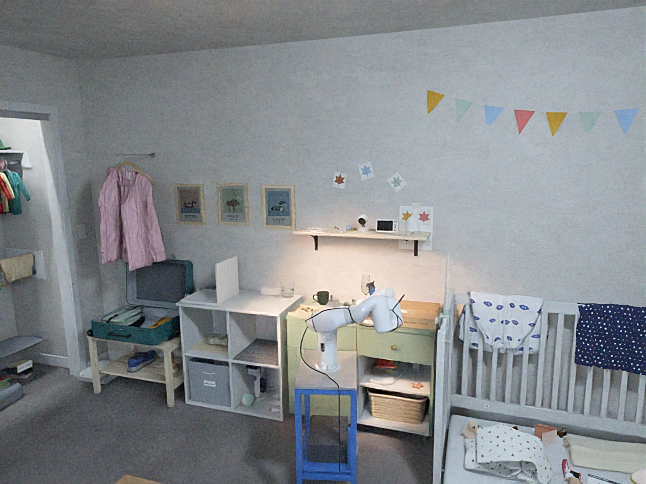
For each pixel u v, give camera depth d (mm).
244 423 3073
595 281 2702
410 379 2903
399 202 2982
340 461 2330
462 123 2776
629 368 2579
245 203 3316
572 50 2534
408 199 2960
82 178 3680
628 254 2625
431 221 2937
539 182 2701
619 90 2500
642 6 2406
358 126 2978
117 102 3531
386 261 3081
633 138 2518
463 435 2691
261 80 3132
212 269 3532
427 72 2787
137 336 3222
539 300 2657
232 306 3083
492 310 2727
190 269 3534
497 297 2724
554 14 2508
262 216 3315
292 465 2658
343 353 2538
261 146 3219
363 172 3021
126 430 3021
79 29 2682
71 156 3574
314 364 2411
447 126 2806
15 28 2663
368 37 2860
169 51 3263
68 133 3540
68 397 3445
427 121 2837
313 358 2481
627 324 2542
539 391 2772
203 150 3371
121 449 2830
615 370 2756
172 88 3359
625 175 2560
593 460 2433
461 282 2948
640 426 2625
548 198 2701
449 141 2818
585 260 2699
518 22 2591
